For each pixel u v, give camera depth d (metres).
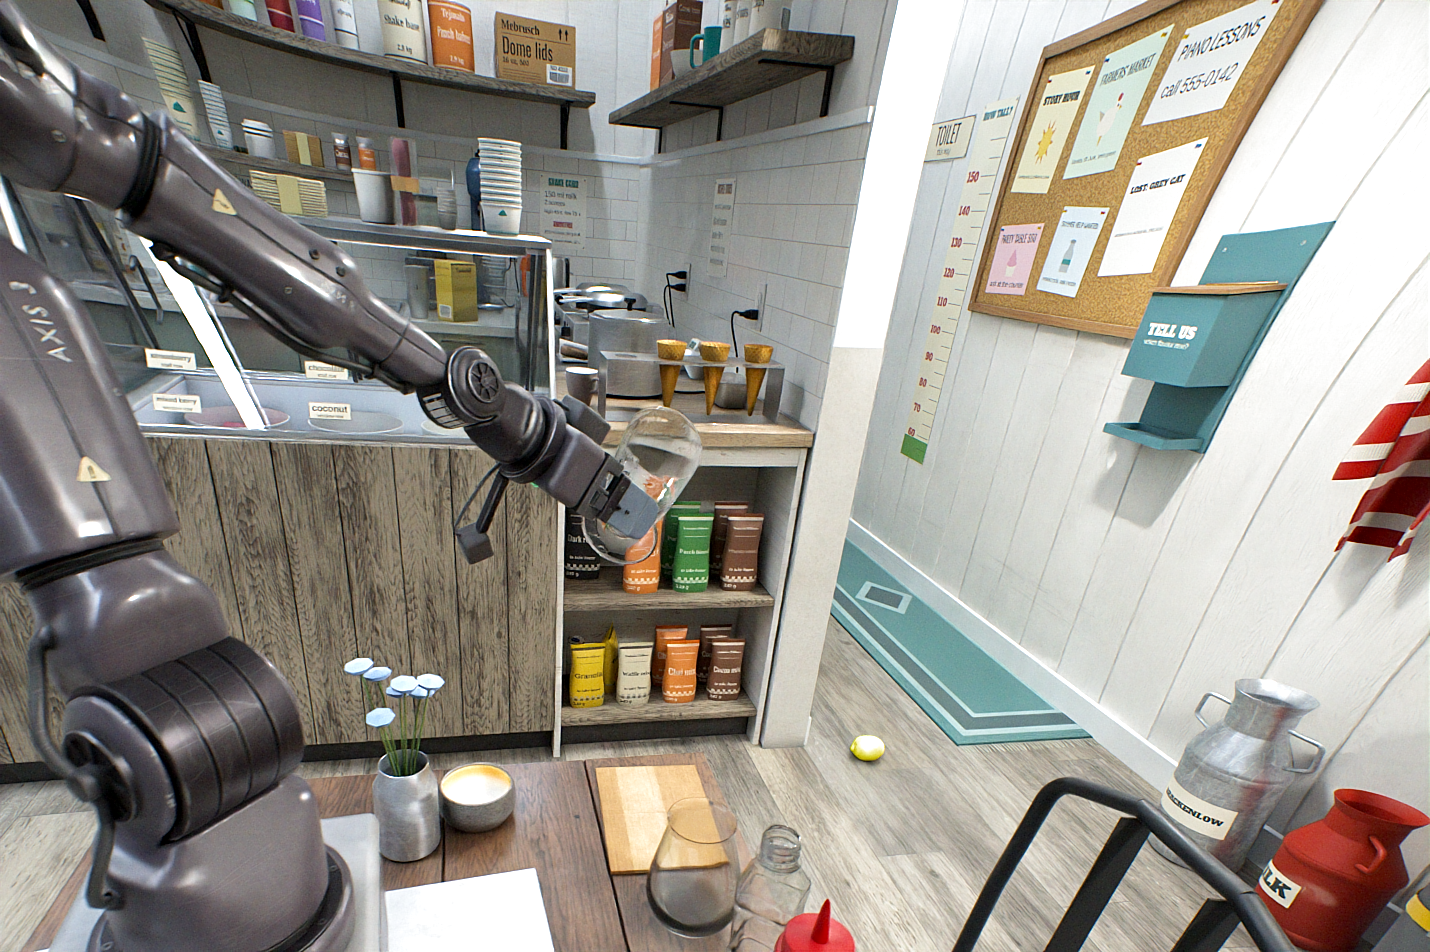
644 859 0.844
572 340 2.788
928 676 2.888
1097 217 2.570
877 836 2.102
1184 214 2.309
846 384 1.934
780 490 2.146
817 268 1.943
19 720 1.922
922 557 3.534
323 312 0.499
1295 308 2.058
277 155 3.423
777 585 2.187
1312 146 2.082
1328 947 1.878
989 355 3.069
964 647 3.117
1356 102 2.032
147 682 0.379
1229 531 2.174
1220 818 2.004
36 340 0.369
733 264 2.514
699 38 2.336
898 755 2.440
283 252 0.480
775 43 1.747
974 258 3.148
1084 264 2.610
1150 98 2.445
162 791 0.373
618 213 3.754
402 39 3.193
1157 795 2.362
